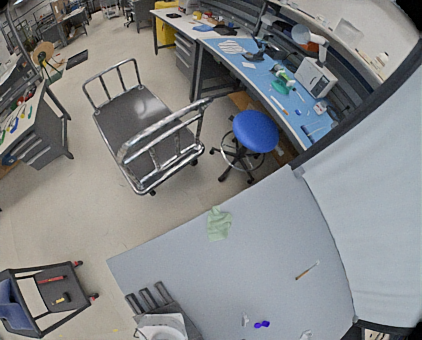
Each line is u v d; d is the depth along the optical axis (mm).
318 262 521
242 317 427
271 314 436
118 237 1237
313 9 526
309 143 675
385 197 284
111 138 1229
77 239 1159
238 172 1570
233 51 883
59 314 789
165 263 481
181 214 1377
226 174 1549
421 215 136
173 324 336
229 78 1906
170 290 449
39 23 2149
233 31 1054
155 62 2072
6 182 1134
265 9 840
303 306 448
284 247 538
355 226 433
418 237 137
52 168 1341
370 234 364
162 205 1385
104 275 1093
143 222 1314
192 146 1204
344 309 427
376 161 296
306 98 810
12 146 697
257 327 405
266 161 1653
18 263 848
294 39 723
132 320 971
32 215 1117
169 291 447
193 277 474
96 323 875
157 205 1379
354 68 588
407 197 196
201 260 498
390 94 158
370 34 301
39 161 1068
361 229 402
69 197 1277
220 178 1465
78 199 1288
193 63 1268
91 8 3339
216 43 915
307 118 739
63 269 874
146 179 1086
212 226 534
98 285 1045
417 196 156
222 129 1723
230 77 1876
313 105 798
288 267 511
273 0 576
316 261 522
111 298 1022
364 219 387
